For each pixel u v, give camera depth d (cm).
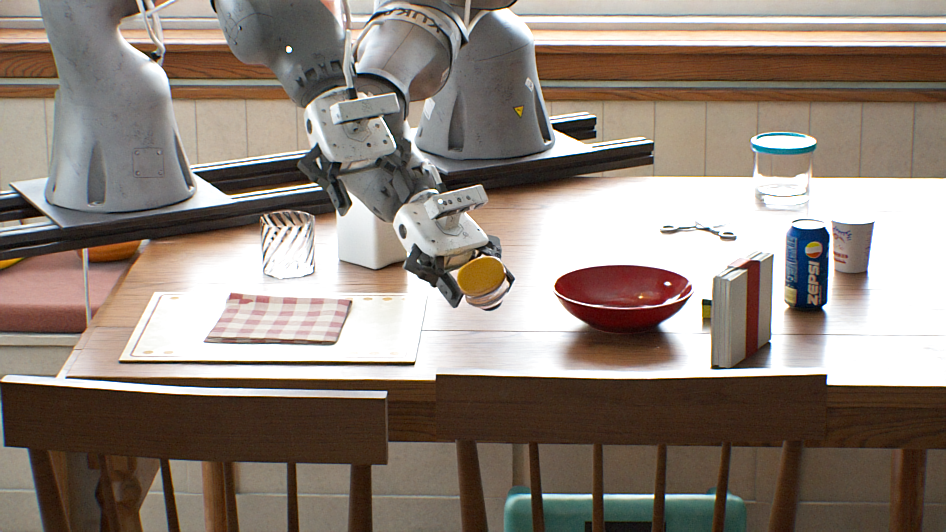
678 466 454.3
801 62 473.2
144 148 382.6
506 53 408.3
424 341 337.6
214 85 482.2
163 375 325.8
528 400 283.5
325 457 279.1
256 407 277.9
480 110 408.9
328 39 329.2
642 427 283.4
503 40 408.2
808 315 346.4
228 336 337.2
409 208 334.3
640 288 350.2
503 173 410.8
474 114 409.0
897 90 472.5
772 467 452.3
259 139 483.7
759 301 330.8
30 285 462.7
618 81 477.9
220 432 279.2
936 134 474.9
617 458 454.6
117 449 282.1
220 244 381.5
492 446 454.5
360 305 351.0
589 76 476.7
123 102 380.2
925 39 473.2
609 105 477.3
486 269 322.7
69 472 331.4
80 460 338.1
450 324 344.3
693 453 453.4
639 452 454.0
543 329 341.8
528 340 337.5
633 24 483.5
